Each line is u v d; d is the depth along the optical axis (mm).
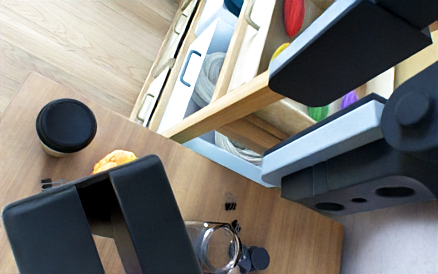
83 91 1282
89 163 465
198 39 961
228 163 856
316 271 635
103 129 488
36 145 436
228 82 575
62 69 1261
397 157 51
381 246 643
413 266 578
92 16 1383
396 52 77
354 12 68
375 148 55
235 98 482
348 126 57
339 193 62
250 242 573
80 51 1317
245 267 531
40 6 1279
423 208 609
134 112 1276
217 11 928
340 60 82
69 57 1287
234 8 1111
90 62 1327
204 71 932
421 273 562
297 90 95
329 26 74
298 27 645
